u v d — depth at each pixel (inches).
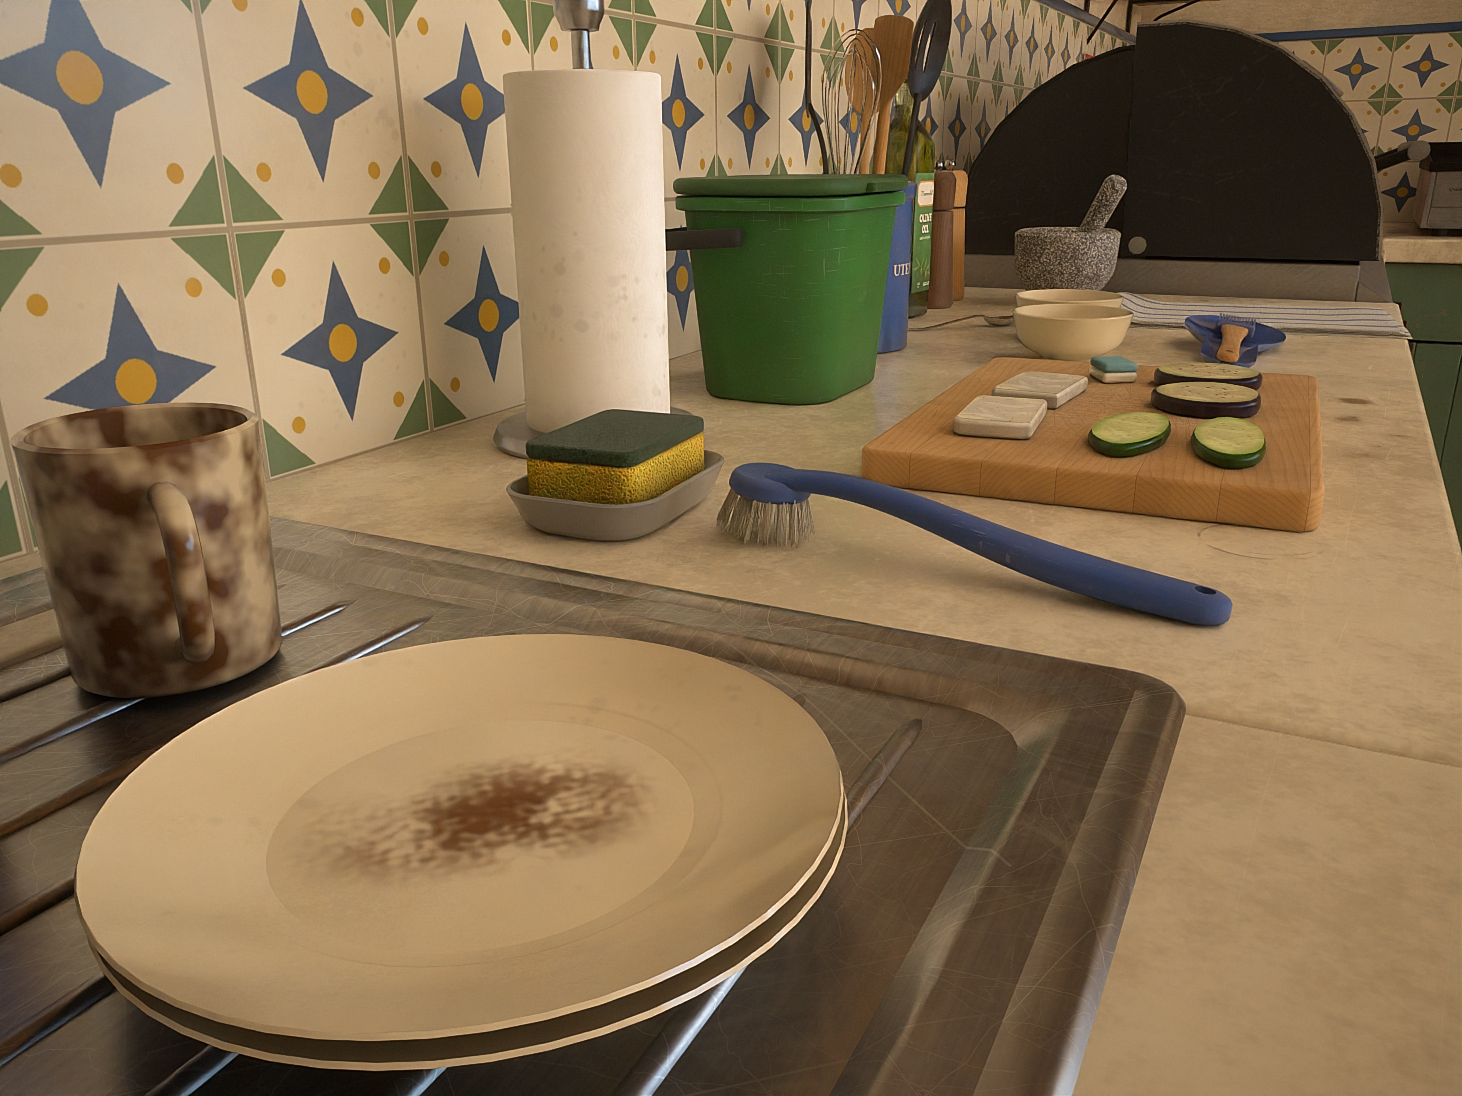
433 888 11.56
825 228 33.59
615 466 22.74
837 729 15.93
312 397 28.62
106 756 15.42
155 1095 9.72
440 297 32.22
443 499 26.28
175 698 17.05
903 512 21.27
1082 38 98.80
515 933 10.88
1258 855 12.76
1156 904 11.94
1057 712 15.84
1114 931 11.43
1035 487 25.42
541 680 15.59
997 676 16.93
